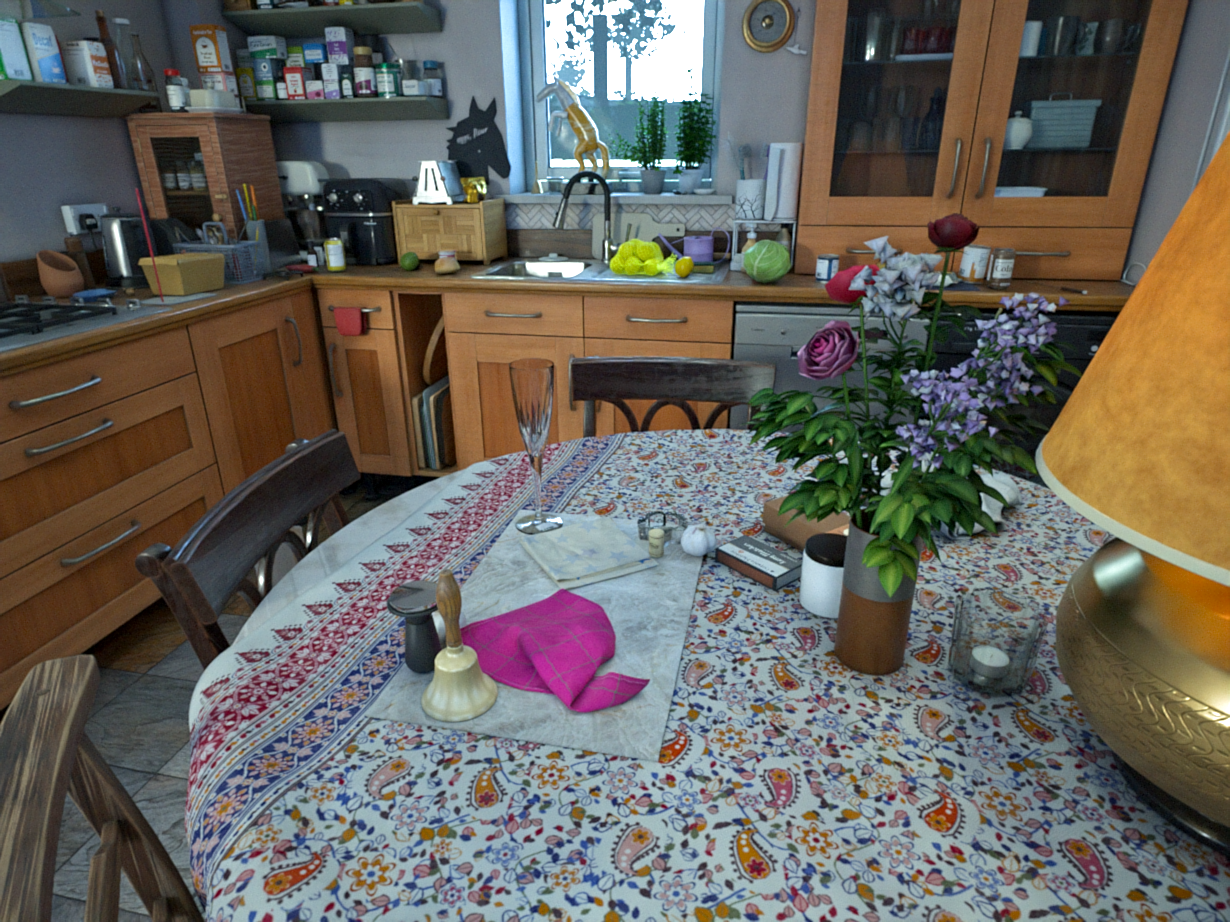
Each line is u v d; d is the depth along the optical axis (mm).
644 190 2992
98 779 712
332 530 1389
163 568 974
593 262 2946
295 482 1242
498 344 2674
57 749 613
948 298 2281
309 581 1078
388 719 811
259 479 1173
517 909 607
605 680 827
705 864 643
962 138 2361
